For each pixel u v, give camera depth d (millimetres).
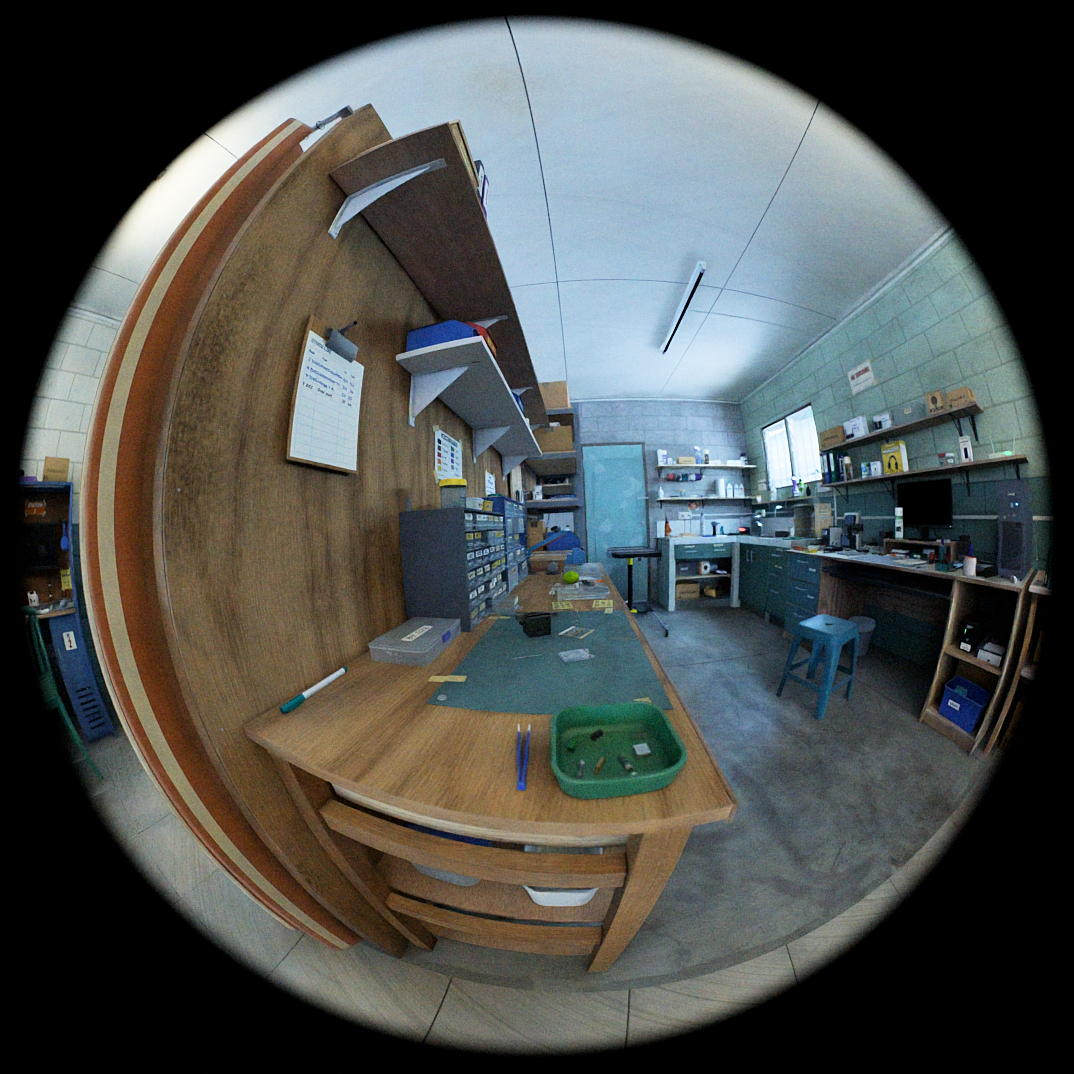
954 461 600
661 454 3520
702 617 2881
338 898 198
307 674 344
